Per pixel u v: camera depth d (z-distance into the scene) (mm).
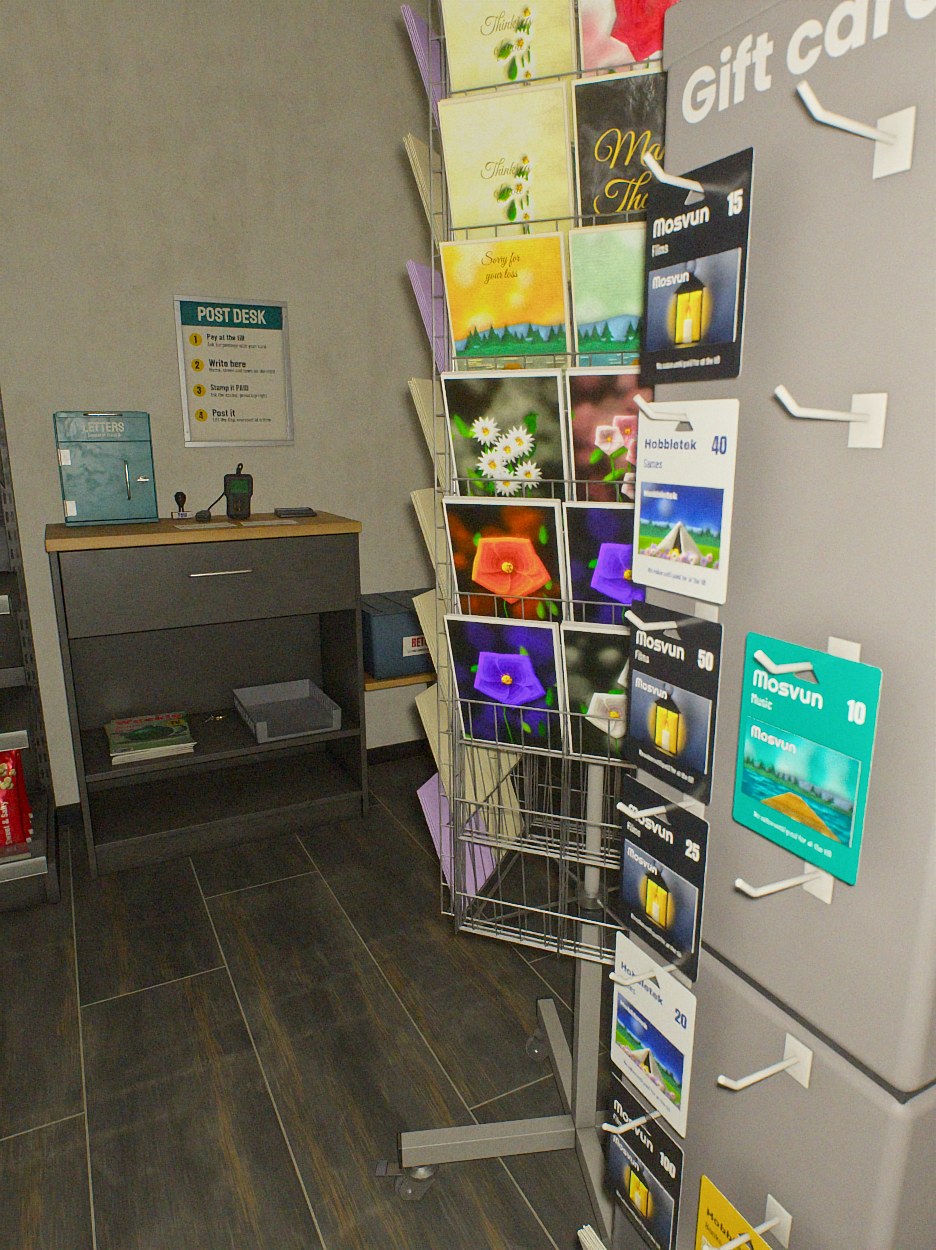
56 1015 1648
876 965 498
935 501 432
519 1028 1616
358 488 2681
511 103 773
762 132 505
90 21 2079
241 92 2278
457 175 825
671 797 659
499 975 1776
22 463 2220
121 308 2253
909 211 426
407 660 2459
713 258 510
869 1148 517
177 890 2108
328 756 2735
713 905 627
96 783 2465
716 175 501
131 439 2204
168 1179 1281
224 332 2385
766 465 533
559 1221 1213
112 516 2222
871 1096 513
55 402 2226
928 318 424
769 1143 599
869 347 457
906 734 463
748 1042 608
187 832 2247
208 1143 1349
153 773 2539
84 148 2133
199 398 2391
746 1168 625
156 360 2322
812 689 480
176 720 2406
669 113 575
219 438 2441
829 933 528
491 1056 1542
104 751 2252
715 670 551
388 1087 1469
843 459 481
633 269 774
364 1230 1199
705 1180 620
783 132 491
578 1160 1317
